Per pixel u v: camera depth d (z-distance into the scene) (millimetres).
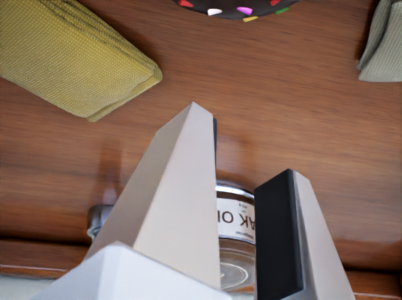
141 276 76
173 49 306
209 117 120
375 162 418
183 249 90
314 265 116
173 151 103
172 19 286
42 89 311
